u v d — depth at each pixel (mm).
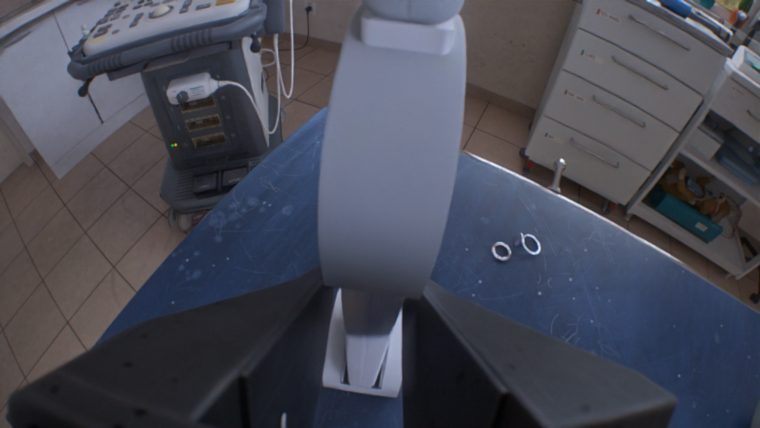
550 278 256
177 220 1079
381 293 69
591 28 824
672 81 761
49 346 788
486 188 314
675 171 1183
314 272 81
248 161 1158
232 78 907
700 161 896
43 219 1117
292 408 51
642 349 213
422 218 52
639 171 1048
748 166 858
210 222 272
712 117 1044
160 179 1303
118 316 210
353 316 87
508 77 1613
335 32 1941
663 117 859
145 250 1082
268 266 251
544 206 305
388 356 182
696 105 750
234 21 613
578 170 1219
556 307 239
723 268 1151
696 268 1149
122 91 1444
